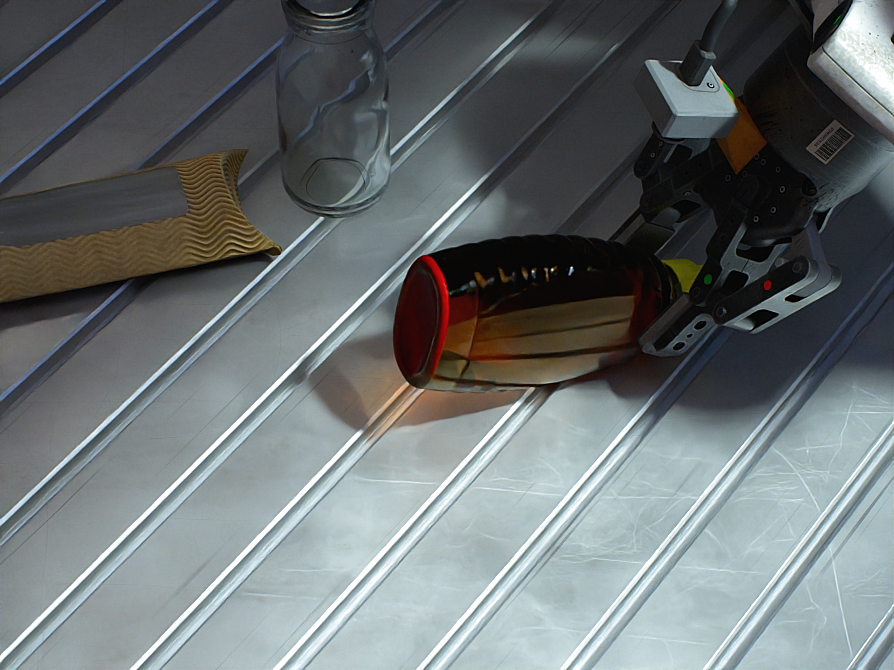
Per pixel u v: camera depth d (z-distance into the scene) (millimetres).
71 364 1114
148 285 1149
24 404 1097
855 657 1009
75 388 1104
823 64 942
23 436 1085
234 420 1092
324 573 1035
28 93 1237
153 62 1264
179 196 1146
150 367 1113
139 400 1107
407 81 1246
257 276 1152
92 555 1041
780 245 1065
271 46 1263
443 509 1074
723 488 1083
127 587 1030
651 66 990
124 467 1073
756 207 1042
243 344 1123
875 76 938
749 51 1264
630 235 1103
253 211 1182
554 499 1064
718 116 984
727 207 1059
